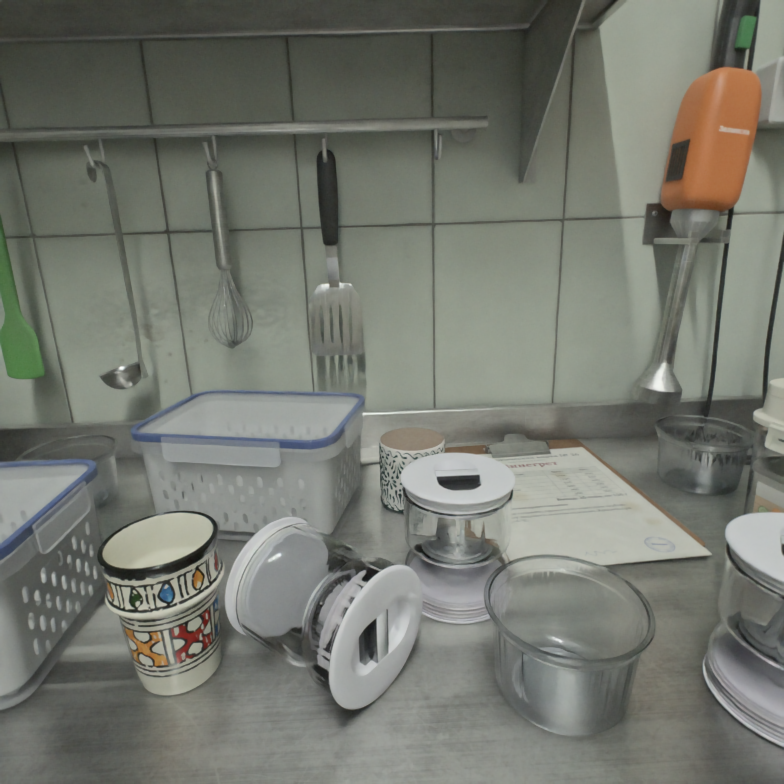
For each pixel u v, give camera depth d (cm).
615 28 73.3
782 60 71.2
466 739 36.0
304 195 78.0
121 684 41.5
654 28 73.5
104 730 37.6
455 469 51.5
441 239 80.5
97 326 82.4
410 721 37.5
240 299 82.0
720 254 82.6
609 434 87.6
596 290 83.5
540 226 80.5
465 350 85.6
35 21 65.8
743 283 84.0
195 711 38.9
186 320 82.6
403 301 83.0
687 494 68.1
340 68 73.5
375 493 71.1
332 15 66.9
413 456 63.1
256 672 42.2
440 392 87.4
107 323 82.3
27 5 61.4
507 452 80.7
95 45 71.7
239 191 77.6
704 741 35.3
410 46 73.0
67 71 72.4
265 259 80.4
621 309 84.5
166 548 44.1
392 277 81.9
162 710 39.0
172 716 38.5
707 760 34.1
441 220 79.7
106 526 65.0
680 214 74.4
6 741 37.0
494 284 82.7
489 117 75.9
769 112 73.3
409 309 83.3
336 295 77.0
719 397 87.2
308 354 84.8
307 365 85.3
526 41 72.0
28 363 76.1
